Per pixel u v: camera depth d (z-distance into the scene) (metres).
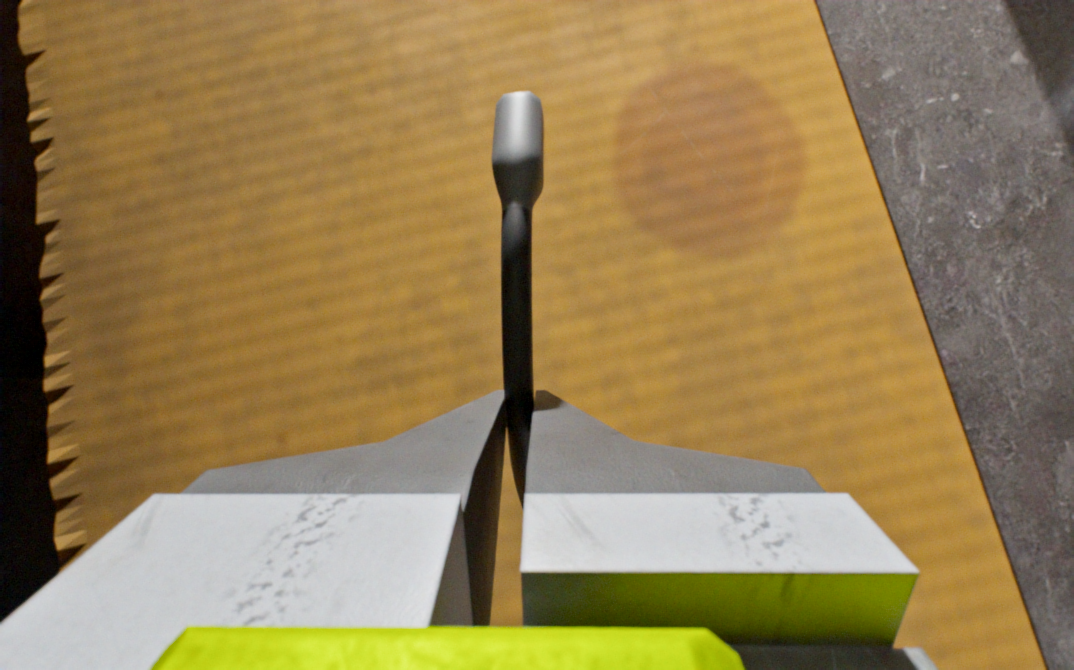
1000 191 0.266
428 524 0.050
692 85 0.285
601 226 0.276
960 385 0.253
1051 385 0.251
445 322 0.273
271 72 0.299
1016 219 0.263
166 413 0.273
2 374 1.148
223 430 0.270
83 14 0.310
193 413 0.272
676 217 0.274
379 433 0.266
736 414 0.258
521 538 0.255
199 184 0.291
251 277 0.281
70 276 0.287
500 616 0.250
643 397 0.262
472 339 0.271
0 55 1.387
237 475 0.063
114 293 0.284
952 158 0.269
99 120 0.300
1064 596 0.237
